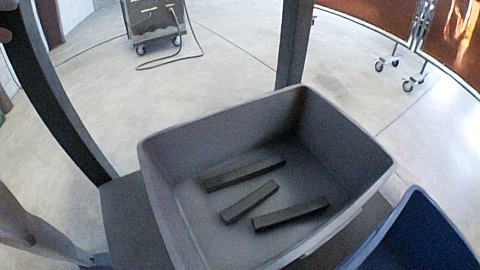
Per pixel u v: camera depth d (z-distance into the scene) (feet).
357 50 5.635
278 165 1.585
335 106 1.379
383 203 1.343
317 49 5.323
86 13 18.433
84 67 5.096
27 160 2.432
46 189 2.084
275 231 1.253
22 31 0.513
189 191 1.473
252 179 1.550
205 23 7.269
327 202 1.301
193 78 4.030
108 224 1.243
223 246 1.184
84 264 1.291
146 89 3.808
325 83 3.933
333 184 1.493
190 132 1.303
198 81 3.937
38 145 2.713
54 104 0.884
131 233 1.218
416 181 2.195
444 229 0.690
